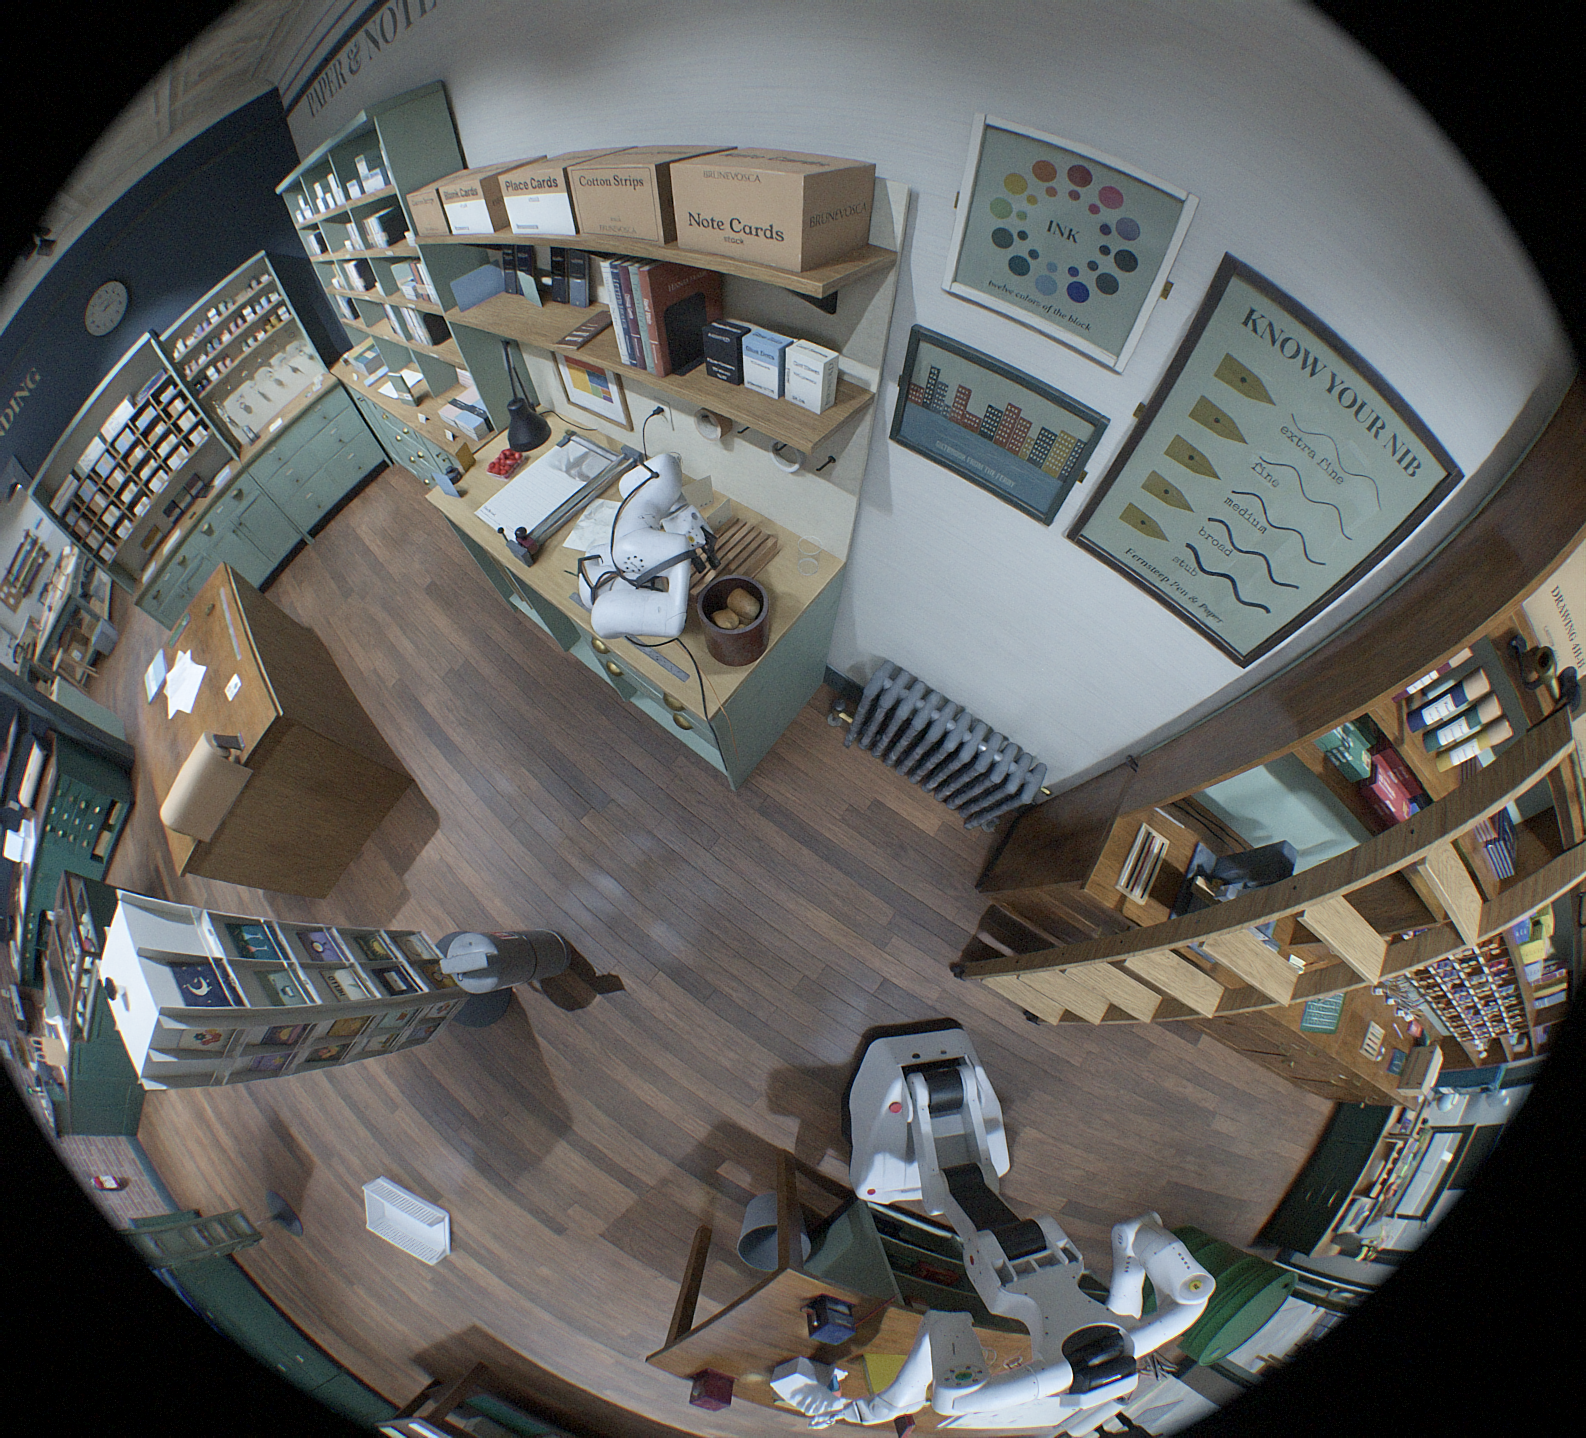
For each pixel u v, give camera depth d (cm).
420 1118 140.7
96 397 76.2
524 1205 127.0
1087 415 72.4
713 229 62.1
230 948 64.0
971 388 85.1
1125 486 78.4
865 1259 92.8
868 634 181.4
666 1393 66.9
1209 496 66.8
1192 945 99.3
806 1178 141.7
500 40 47.1
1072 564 101.8
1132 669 110.2
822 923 189.7
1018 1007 171.4
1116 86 25.8
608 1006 173.6
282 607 256.3
